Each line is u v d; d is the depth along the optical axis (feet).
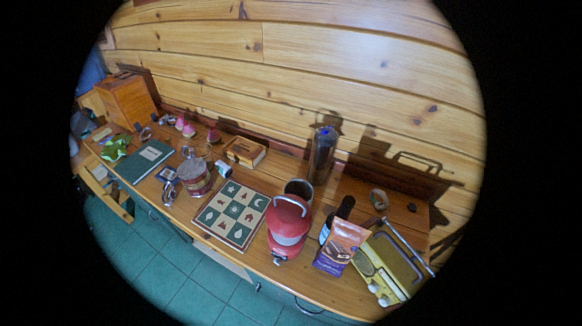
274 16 1.554
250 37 1.782
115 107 2.573
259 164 2.357
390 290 1.034
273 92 2.069
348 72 1.572
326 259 1.321
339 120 1.902
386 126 1.701
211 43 2.035
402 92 1.461
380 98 1.574
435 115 1.422
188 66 2.440
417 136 1.607
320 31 1.469
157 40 2.402
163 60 2.607
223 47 1.998
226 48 1.989
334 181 2.154
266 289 2.305
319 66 1.658
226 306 3.150
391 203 1.910
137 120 2.847
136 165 2.227
